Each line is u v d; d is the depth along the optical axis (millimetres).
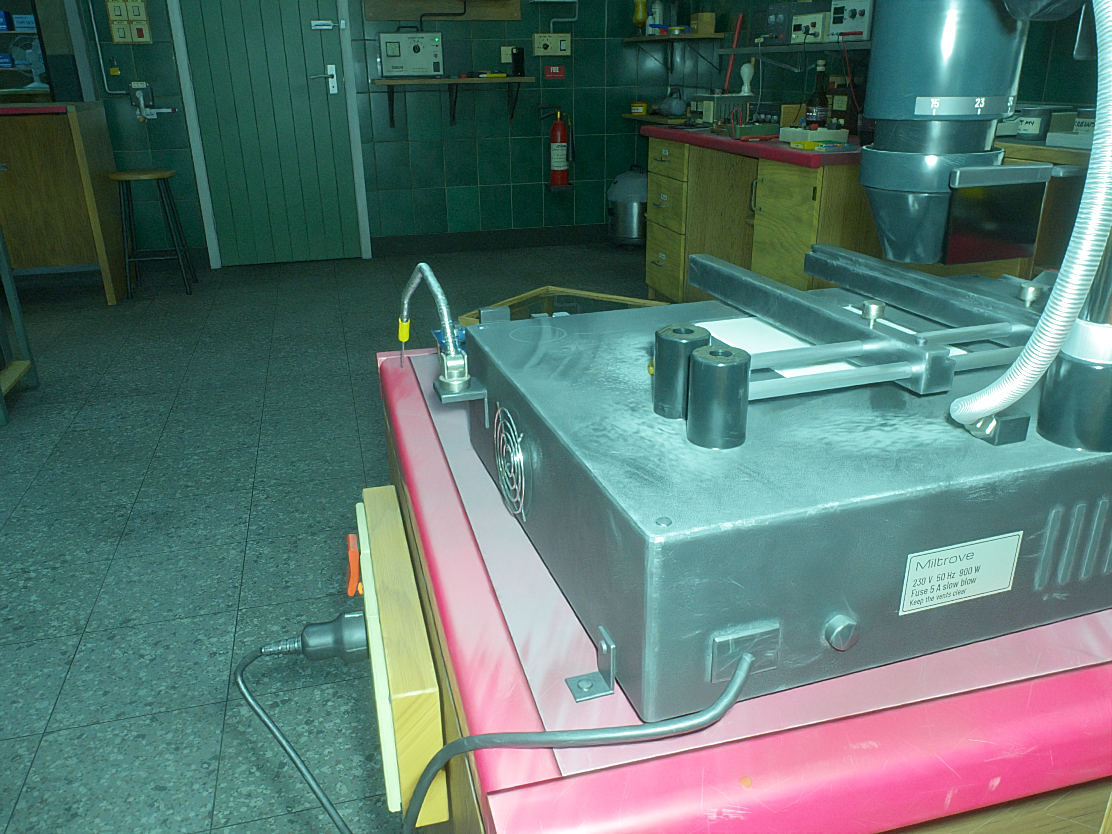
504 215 5408
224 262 5088
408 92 5012
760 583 346
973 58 420
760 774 341
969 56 420
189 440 2714
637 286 4511
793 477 367
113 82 4622
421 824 531
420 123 5089
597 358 520
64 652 1729
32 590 1939
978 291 521
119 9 4482
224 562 2037
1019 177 430
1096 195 278
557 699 383
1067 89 2553
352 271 4945
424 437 657
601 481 367
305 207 5093
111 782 1411
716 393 385
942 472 370
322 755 1459
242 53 4727
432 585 485
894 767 349
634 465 381
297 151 4974
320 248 5198
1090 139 2004
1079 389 381
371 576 624
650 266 4136
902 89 438
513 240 5480
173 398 3065
